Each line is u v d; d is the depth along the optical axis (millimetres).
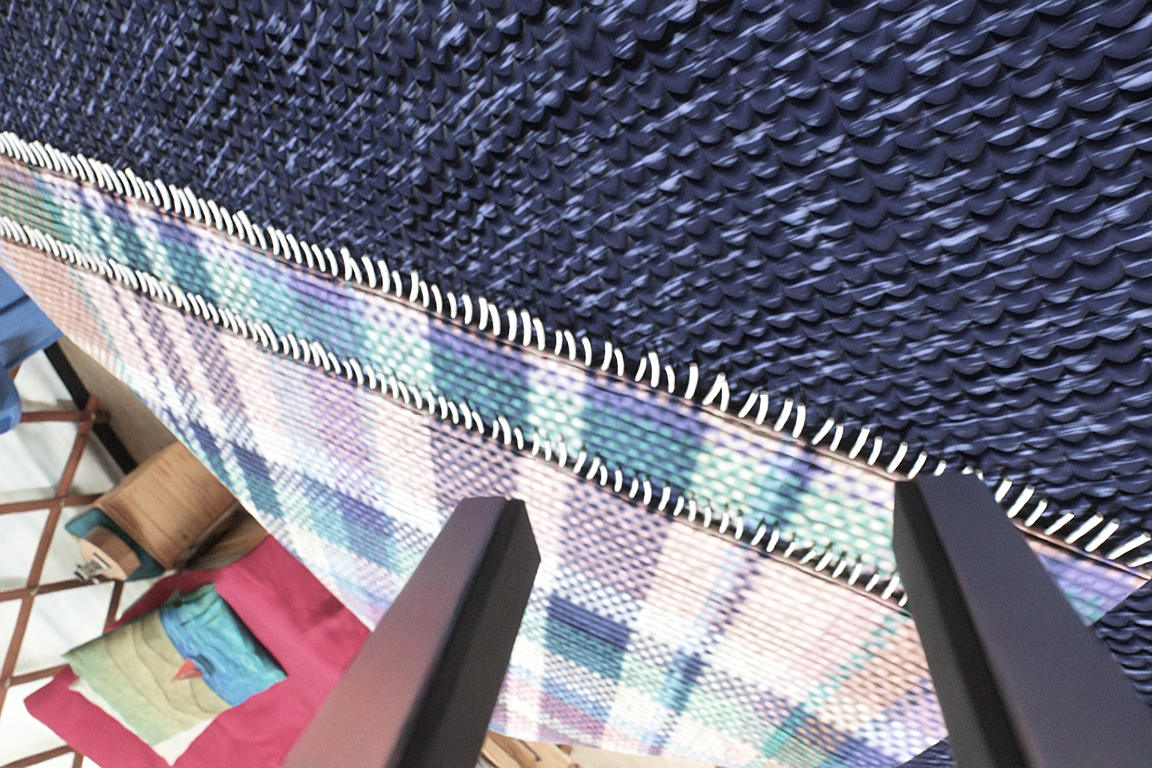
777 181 258
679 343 326
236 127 365
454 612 56
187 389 566
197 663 1859
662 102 259
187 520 2062
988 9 198
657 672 513
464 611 56
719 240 284
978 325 258
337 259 396
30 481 2287
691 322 316
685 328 319
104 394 2361
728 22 231
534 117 286
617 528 417
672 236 292
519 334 369
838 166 245
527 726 708
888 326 274
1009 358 260
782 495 347
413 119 313
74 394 2368
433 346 394
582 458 394
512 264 341
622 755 2317
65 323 596
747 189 265
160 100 378
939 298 258
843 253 264
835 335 287
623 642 507
